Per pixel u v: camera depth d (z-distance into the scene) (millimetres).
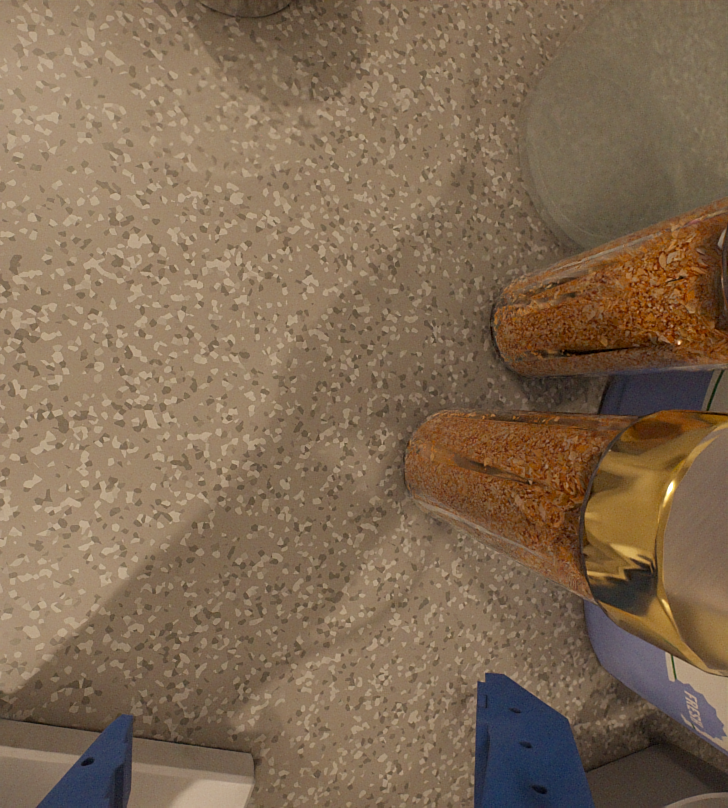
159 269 151
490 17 190
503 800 62
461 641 190
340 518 172
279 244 163
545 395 202
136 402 149
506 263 195
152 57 149
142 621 150
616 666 194
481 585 193
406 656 182
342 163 170
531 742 75
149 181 149
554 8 201
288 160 164
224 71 156
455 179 186
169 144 151
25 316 139
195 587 156
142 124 148
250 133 159
